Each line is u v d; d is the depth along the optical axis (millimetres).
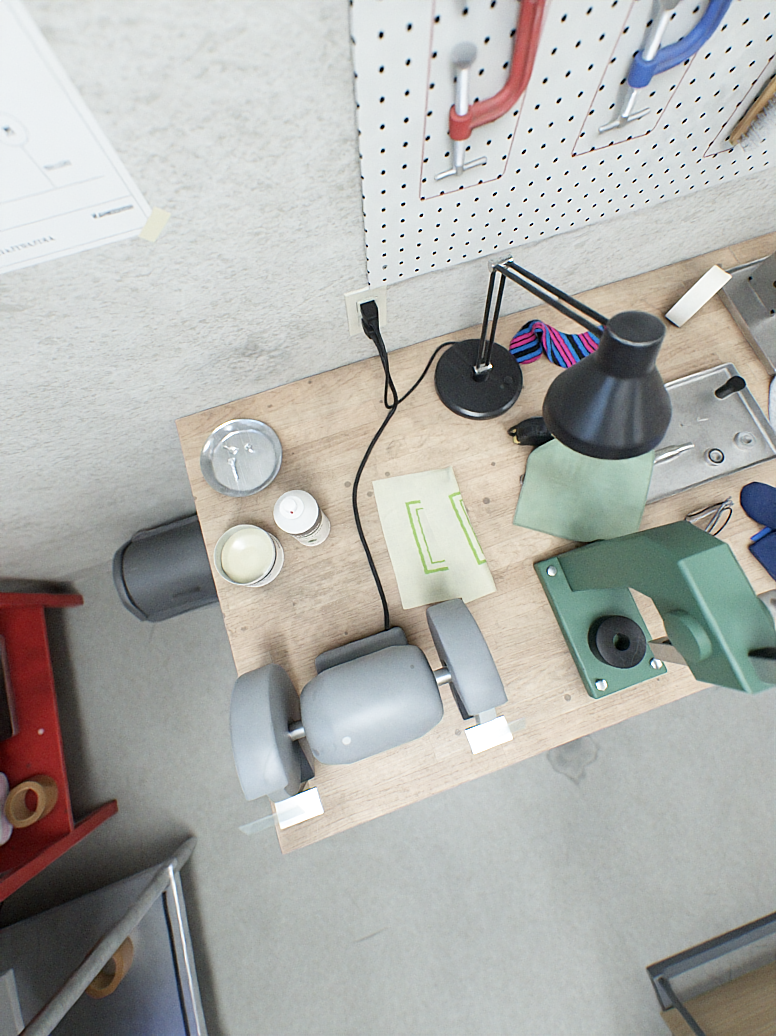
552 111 515
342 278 691
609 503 839
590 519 833
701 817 1487
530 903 1433
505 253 763
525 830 1482
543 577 783
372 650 729
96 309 592
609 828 1481
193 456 875
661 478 849
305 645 784
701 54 514
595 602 770
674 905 1429
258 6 369
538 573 797
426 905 1434
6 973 1227
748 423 875
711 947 1381
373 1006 1374
